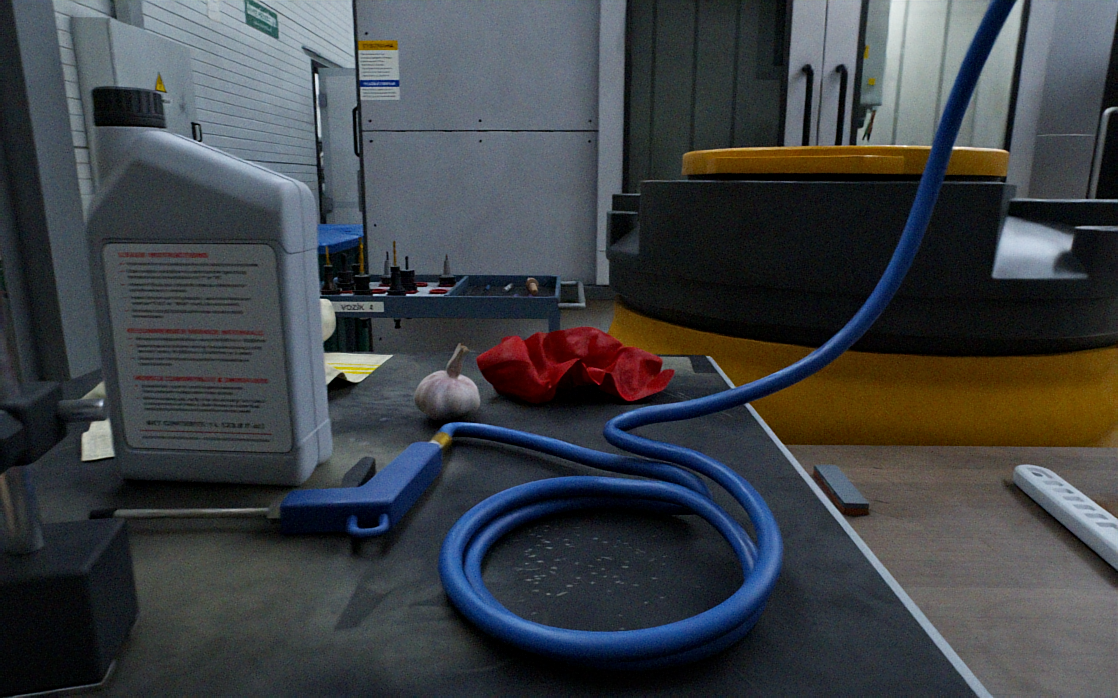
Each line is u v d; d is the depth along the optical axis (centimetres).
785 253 96.3
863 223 91.0
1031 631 51.8
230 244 44.0
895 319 92.7
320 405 50.3
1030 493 73.5
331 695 28.3
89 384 72.2
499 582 36.6
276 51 467.8
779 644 31.6
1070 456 85.7
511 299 207.0
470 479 49.5
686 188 105.4
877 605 34.6
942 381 94.5
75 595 27.4
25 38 245.2
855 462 83.7
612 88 252.1
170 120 315.4
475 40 255.4
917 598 55.9
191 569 37.6
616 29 247.8
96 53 276.1
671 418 46.3
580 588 36.1
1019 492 75.5
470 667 30.1
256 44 437.5
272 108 462.8
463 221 269.7
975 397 94.2
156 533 41.4
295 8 499.3
